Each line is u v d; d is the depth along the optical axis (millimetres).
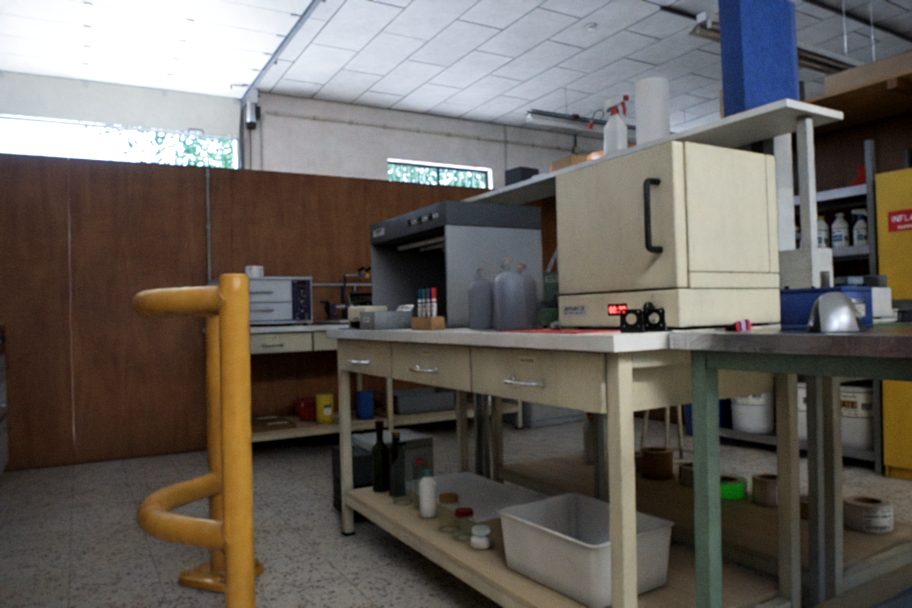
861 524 2130
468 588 2295
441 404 5188
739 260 1629
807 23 7260
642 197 1610
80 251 4487
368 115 9891
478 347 1881
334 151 9618
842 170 4214
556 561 1755
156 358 4712
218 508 2398
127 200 4639
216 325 2411
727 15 1826
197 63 7514
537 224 2579
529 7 6796
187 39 6852
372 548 2721
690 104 10175
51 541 2860
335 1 6538
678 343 1408
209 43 6978
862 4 6783
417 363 2218
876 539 2060
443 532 2292
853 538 2080
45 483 3921
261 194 5107
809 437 1761
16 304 4293
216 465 2400
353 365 2729
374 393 5532
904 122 3874
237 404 1758
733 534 2170
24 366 4307
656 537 1754
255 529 2999
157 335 4719
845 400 3839
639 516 1889
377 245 2992
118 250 4605
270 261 5131
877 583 1732
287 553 2682
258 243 5088
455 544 2168
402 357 2319
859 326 1190
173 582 2394
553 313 2057
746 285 1640
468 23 7143
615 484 1424
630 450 1422
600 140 12134
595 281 1763
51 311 4393
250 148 9010
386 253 3013
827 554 1814
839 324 1157
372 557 2618
